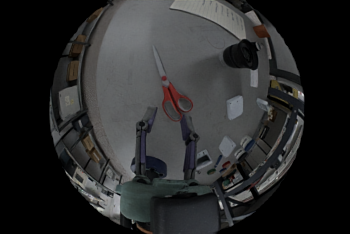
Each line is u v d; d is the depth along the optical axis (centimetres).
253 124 29.6
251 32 11.4
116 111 20.1
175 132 24.6
